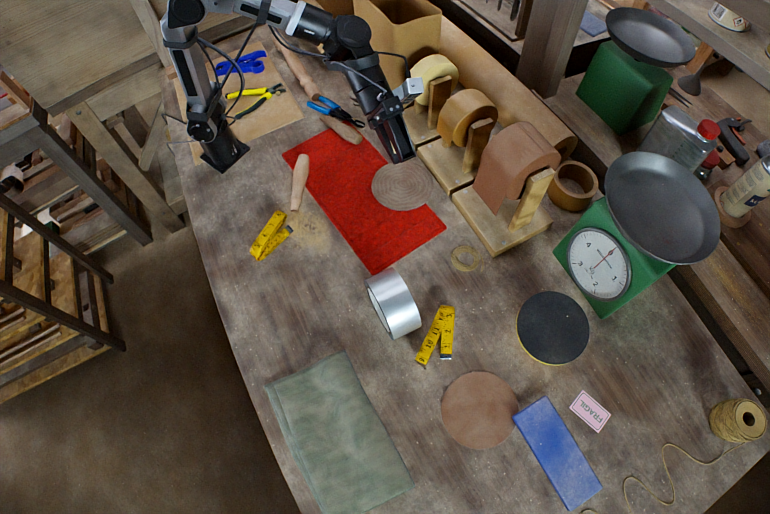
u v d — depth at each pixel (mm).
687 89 884
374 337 669
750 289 634
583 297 682
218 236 773
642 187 565
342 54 601
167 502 1224
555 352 586
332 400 609
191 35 583
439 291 701
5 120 952
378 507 544
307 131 889
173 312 1574
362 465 562
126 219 1541
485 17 1020
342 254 742
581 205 745
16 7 748
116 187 1693
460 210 765
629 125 787
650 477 531
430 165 801
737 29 442
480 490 548
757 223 680
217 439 1337
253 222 783
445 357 644
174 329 1539
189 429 1353
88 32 885
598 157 790
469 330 667
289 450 588
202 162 866
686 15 466
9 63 829
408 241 744
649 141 694
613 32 703
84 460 1286
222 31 1109
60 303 1283
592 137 815
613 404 592
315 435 591
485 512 532
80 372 1455
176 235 1747
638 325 651
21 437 1321
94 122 1118
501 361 639
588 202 749
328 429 595
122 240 1752
